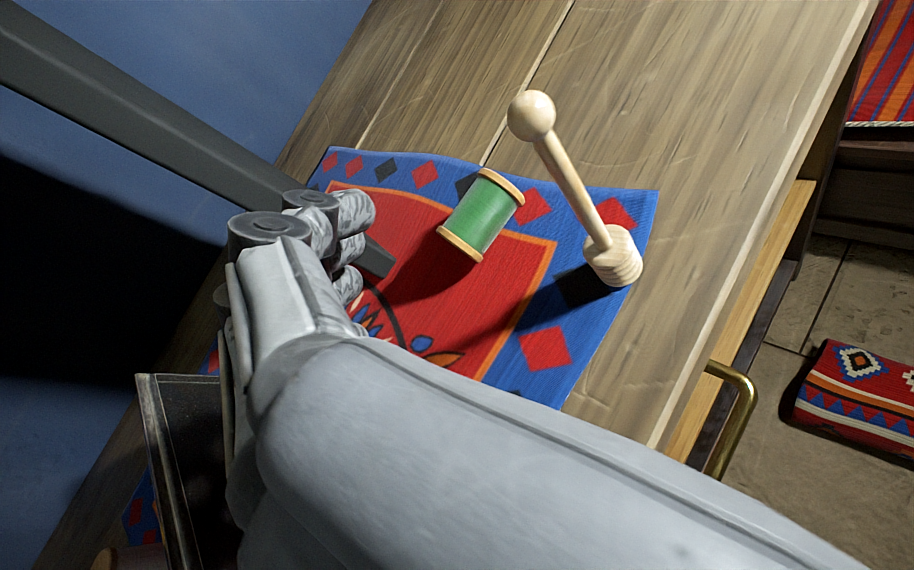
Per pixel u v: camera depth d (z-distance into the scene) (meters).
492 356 0.202
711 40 0.200
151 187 0.400
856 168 0.613
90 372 0.413
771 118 0.169
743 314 0.538
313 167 0.404
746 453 0.787
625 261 0.160
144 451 0.380
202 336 0.403
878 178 0.606
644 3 0.234
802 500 0.720
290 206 0.083
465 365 0.209
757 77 0.179
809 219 0.632
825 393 0.693
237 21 0.405
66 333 0.390
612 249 0.158
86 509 0.405
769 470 0.759
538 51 0.272
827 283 0.817
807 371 0.782
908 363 0.709
